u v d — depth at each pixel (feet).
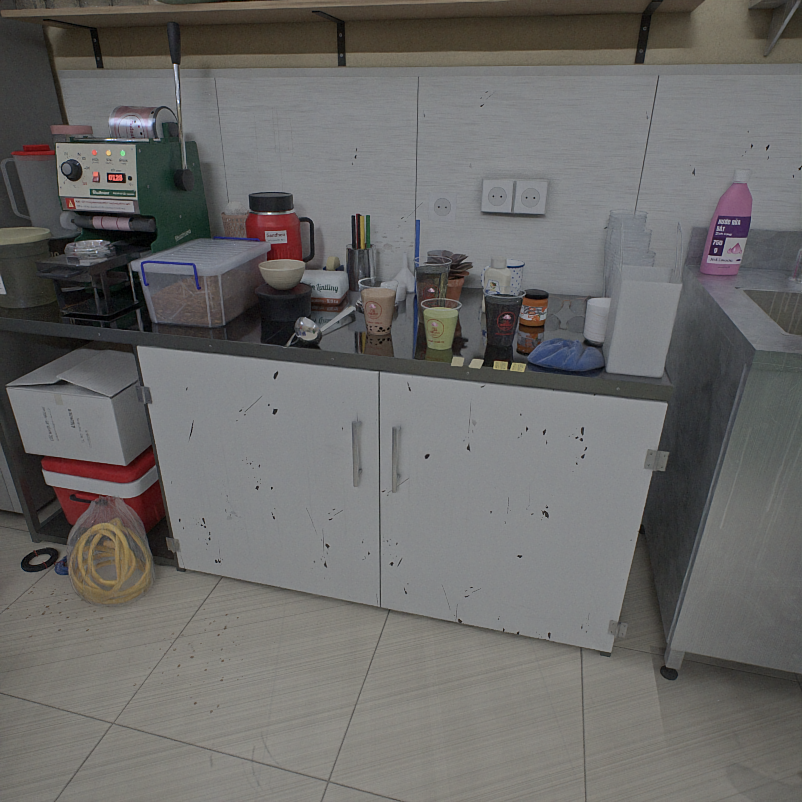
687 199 5.109
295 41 5.389
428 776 3.953
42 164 5.976
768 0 4.178
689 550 4.139
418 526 4.697
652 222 5.251
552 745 4.157
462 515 4.548
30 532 6.017
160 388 4.758
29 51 5.687
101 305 5.123
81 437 5.450
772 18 4.478
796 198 4.910
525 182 5.243
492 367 4.004
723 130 4.838
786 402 3.441
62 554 5.912
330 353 4.257
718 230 4.778
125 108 5.258
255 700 4.455
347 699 4.470
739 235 4.763
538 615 4.774
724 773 3.990
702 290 4.598
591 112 5.014
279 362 4.379
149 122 5.160
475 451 4.285
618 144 5.064
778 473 3.628
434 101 5.277
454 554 4.725
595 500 4.210
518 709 4.408
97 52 5.863
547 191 5.258
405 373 4.201
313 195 5.901
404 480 4.545
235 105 5.722
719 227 4.766
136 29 5.691
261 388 4.516
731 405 3.624
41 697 4.461
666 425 5.271
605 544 4.341
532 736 4.216
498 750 4.120
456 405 4.167
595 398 3.895
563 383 3.920
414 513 4.653
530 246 5.593
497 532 4.534
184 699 4.457
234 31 5.481
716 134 4.861
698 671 4.728
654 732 4.254
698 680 4.652
